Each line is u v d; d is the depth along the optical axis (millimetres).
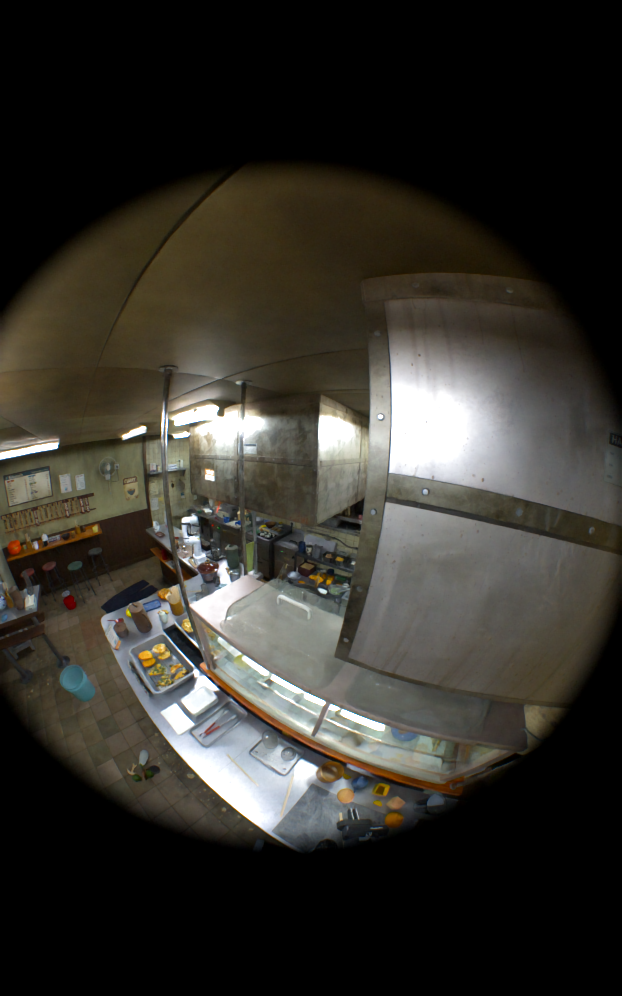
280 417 1110
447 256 85
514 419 132
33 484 1749
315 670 481
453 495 192
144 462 3489
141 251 87
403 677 258
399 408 210
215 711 706
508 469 148
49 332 134
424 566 227
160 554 2855
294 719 589
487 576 177
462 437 175
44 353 175
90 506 2727
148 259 104
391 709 328
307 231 100
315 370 622
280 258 147
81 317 149
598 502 70
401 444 219
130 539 3480
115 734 720
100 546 2948
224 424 1372
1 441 580
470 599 192
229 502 1482
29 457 1622
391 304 171
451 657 208
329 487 1198
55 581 2136
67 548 2376
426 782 224
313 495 1091
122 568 3320
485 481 168
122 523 3308
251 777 394
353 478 1491
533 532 135
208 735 572
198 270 151
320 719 440
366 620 286
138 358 387
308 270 170
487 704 216
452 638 208
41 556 1928
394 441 223
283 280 194
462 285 106
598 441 61
